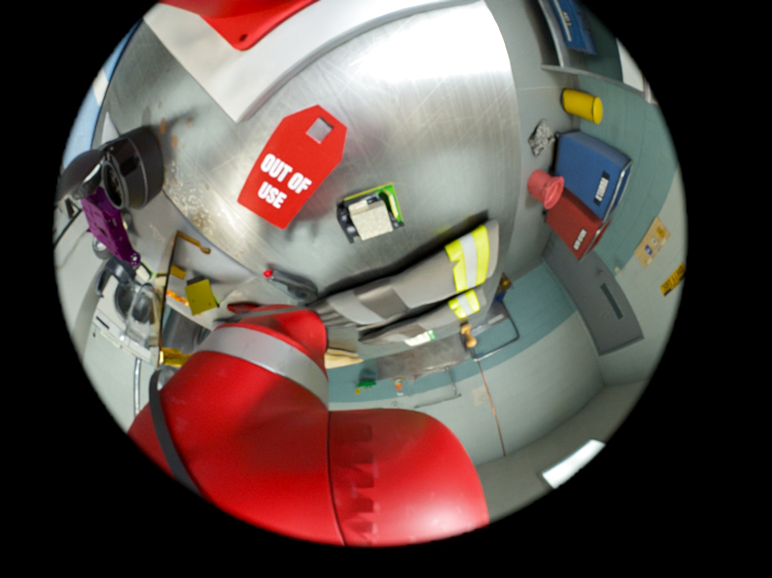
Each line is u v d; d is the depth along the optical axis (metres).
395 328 0.306
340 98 0.090
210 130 0.080
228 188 0.113
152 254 0.132
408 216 0.159
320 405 0.050
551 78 0.517
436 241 0.187
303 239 0.160
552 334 1.451
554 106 0.682
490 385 1.512
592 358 0.709
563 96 0.573
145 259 0.134
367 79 0.083
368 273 0.206
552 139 0.823
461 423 1.281
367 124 0.104
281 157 0.107
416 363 1.794
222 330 0.058
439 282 0.203
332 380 2.494
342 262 0.188
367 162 0.122
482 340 2.040
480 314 0.432
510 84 0.081
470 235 0.170
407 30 0.060
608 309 0.671
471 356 1.917
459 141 0.117
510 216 0.180
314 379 0.061
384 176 0.131
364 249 0.179
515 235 1.659
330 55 0.069
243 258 0.165
